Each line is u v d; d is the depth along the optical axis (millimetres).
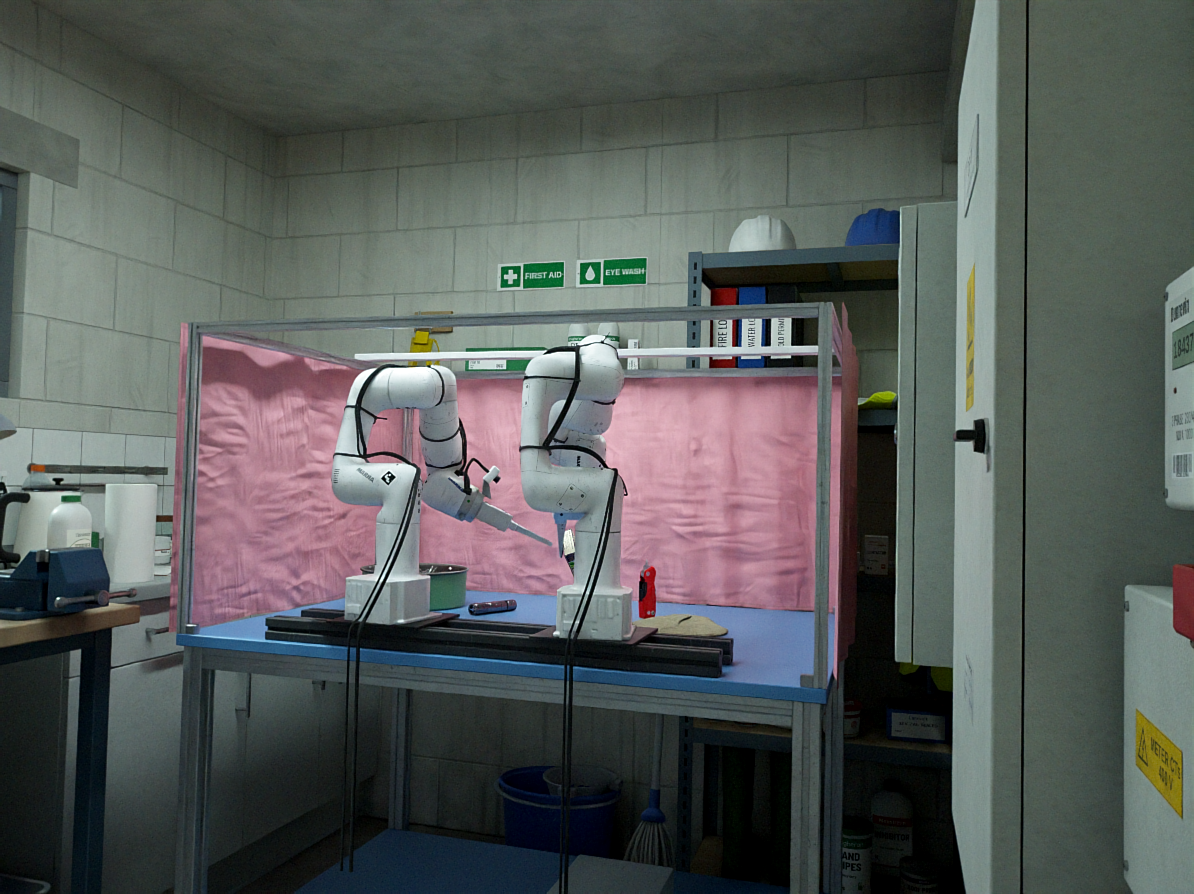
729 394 2378
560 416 1608
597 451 1839
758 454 2350
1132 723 594
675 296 3001
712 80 2894
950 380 1219
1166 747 518
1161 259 654
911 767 2733
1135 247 659
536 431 1608
